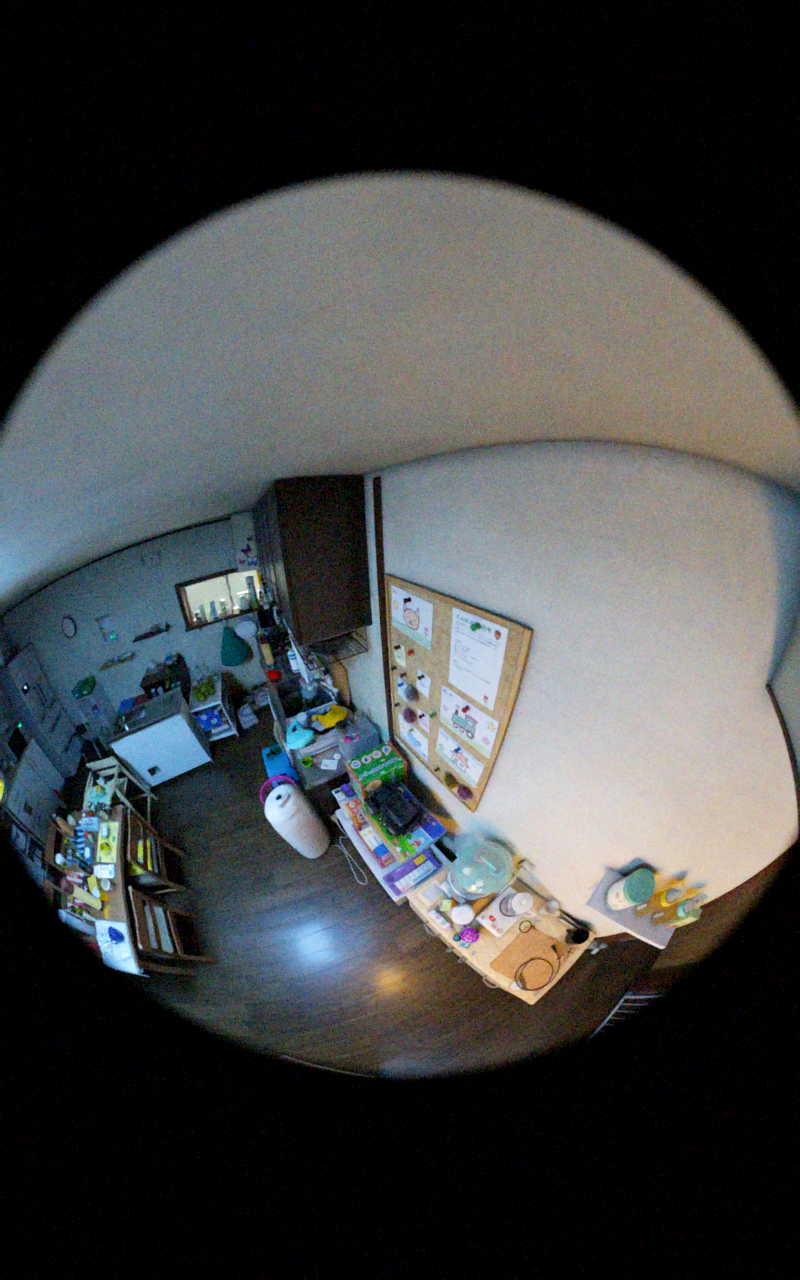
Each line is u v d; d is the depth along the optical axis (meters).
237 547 2.032
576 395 0.170
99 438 0.087
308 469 0.692
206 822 1.448
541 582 0.490
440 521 0.686
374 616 1.195
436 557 0.743
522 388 0.191
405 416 0.320
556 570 0.453
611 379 0.112
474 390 0.218
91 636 1.576
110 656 1.822
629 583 0.332
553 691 0.522
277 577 1.161
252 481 0.700
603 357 0.087
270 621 3.021
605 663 0.403
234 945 0.515
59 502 0.116
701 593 0.218
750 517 0.102
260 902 0.943
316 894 1.118
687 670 0.255
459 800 0.963
